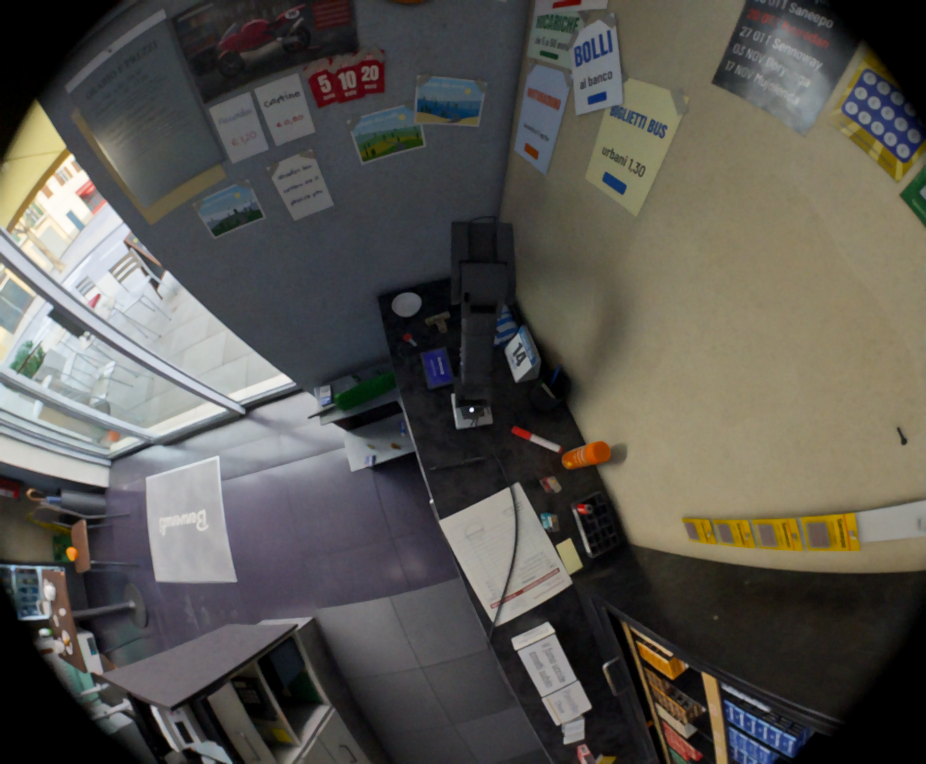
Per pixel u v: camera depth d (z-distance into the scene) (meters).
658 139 0.204
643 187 0.262
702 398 0.284
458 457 0.610
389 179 0.494
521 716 0.750
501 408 0.668
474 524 0.543
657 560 0.377
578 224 0.418
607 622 0.351
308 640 0.820
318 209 0.485
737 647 0.105
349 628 0.980
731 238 0.184
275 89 0.226
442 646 0.981
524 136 0.433
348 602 1.053
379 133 0.389
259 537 1.142
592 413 0.575
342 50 0.215
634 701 0.252
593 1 0.125
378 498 1.336
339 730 0.480
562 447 0.615
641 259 0.321
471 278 0.318
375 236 0.620
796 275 0.129
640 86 0.177
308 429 1.472
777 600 0.117
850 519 0.075
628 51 0.154
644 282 0.331
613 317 0.423
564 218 0.447
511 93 0.378
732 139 0.128
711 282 0.228
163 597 0.750
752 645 0.093
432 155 0.475
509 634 0.427
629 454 0.473
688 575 0.279
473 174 0.552
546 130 0.369
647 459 0.422
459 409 0.647
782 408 0.171
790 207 0.109
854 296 0.078
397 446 1.218
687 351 0.293
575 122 0.304
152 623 0.597
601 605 0.354
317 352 0.942
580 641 0.412
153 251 0.319
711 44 0.075
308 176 0.407
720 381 0.251
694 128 0.157
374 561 1.179
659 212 0.259
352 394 1.013
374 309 0.870
